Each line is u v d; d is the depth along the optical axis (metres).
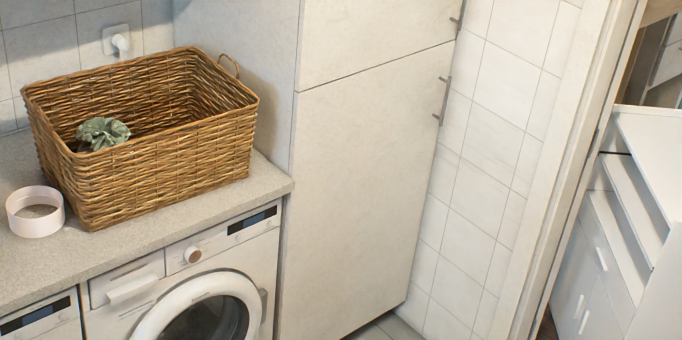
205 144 1.978
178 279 2.097
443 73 2.404
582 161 2.262
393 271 2.793
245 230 2.174
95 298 1.927
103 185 1.845
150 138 1.848
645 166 2.343
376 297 2.804
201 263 2.127
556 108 2.149
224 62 2.251
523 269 2.432
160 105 2.249
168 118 2.283
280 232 2.310
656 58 3.601
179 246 2.032
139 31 2.346
